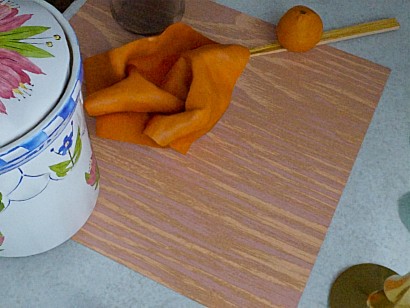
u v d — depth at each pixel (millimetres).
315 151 596
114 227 536
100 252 521
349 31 688
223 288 509
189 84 592
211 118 564
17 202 411
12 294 496
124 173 569
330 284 517
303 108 627
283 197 564
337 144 603
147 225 539
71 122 398
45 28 386
